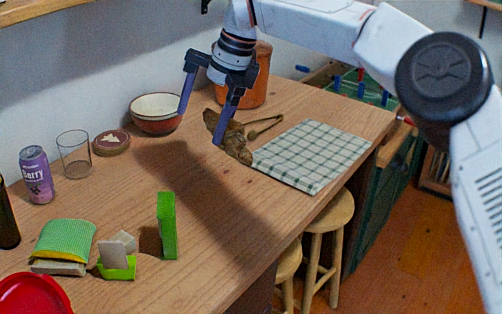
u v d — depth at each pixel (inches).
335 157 40.60
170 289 26.56
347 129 46.16
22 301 22.40
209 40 53.05
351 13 19.37
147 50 44.92
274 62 68.37
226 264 28.78
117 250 25.43
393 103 66.30
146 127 41.97
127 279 26.87
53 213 32.34
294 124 46.73
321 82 69.35
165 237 27.54
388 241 81.41
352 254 64.76
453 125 14.00
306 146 42.33
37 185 31.90
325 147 42.27
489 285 10.92
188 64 29.45
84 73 38.94
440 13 89.14
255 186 36.76
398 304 67.16
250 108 49.82
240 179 37.59
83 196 34.54
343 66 73.65
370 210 60.41
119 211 33.16
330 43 20.19
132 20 41.57
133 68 44.17
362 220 61.27
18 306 22.32
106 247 25.23
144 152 40.92
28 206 32.82
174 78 50.19
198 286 26.93
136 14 41.70
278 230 31.97
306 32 21.31
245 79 28.82
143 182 36.70
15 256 27.68
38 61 34.03
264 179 37.69
